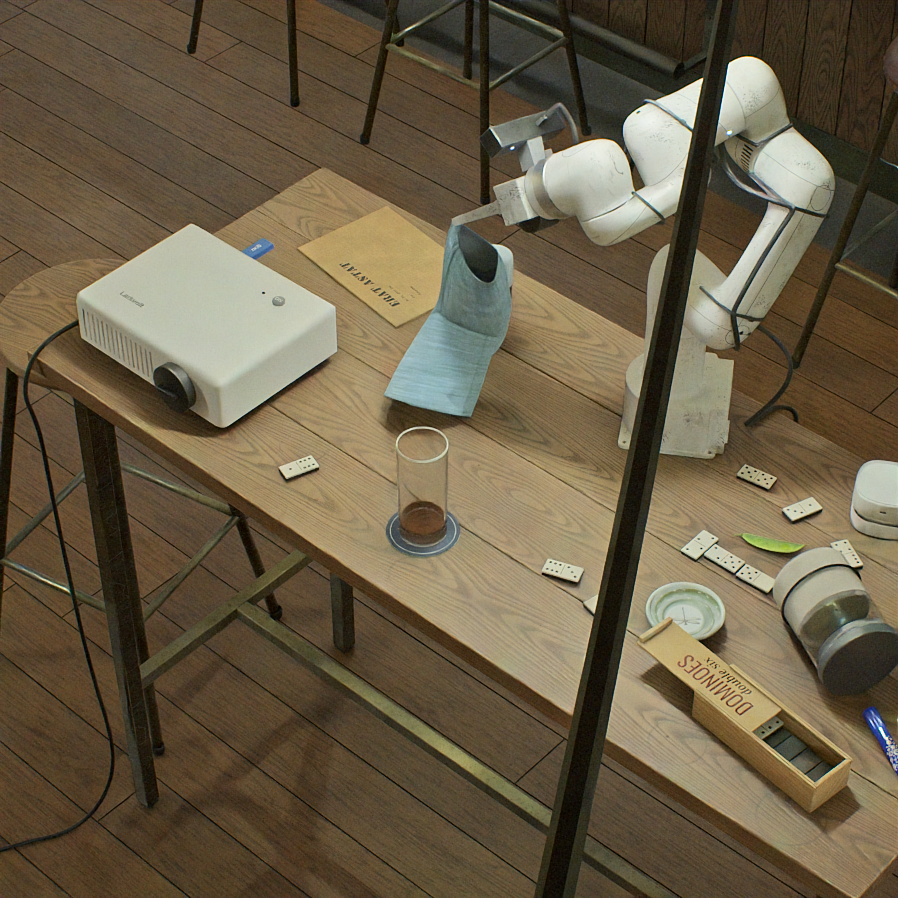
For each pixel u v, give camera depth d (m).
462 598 2.625
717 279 2.640
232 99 5.289
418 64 5.410
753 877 3.527
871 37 4.768
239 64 5.412
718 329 2.610
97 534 3.212
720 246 4.837
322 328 2.894
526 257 4.802
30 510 4.185
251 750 3.733
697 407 2.777
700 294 2.628
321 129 5.187
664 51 5.239
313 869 3.540
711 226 4.894
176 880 3.519
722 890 3.508
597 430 2.857
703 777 2.414
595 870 3.541
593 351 2.980
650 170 2.526
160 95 5.304
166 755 3.723
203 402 2.820
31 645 3.915
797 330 4.612
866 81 4.844
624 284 4.730
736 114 2.527
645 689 2.514
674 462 2.810
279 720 3.786
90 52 5.461
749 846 2.370
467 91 5.315
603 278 4.746
